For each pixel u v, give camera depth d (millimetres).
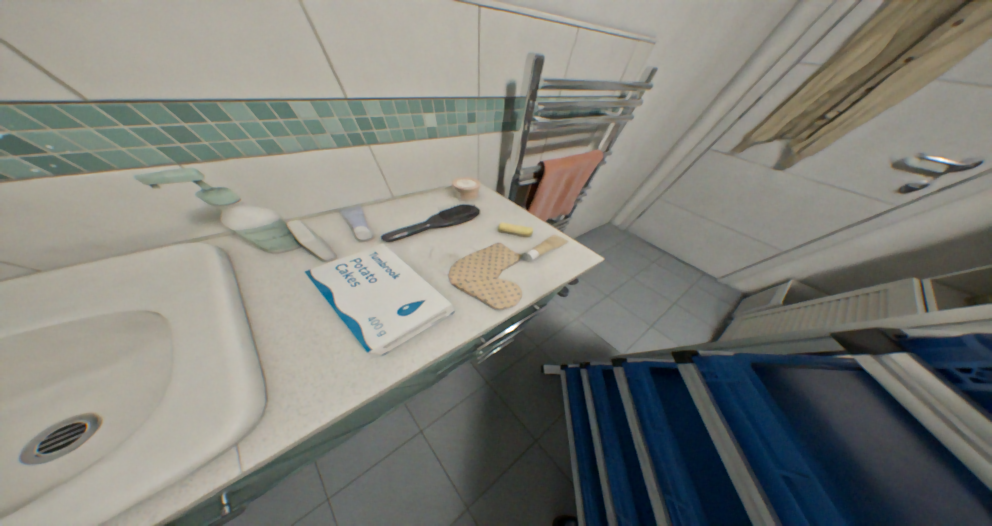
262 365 246
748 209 1233
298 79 282
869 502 227
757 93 969
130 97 228
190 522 378
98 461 172
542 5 370
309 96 300
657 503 330
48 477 236
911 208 871
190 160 286
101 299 256
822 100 864
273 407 222
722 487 349
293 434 209
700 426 405
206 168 300
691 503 291
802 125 938
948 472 253
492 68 399
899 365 154
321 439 443
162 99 240
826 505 188
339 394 235
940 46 663
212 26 222
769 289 1337
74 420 268
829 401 295
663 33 564
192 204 322
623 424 536
